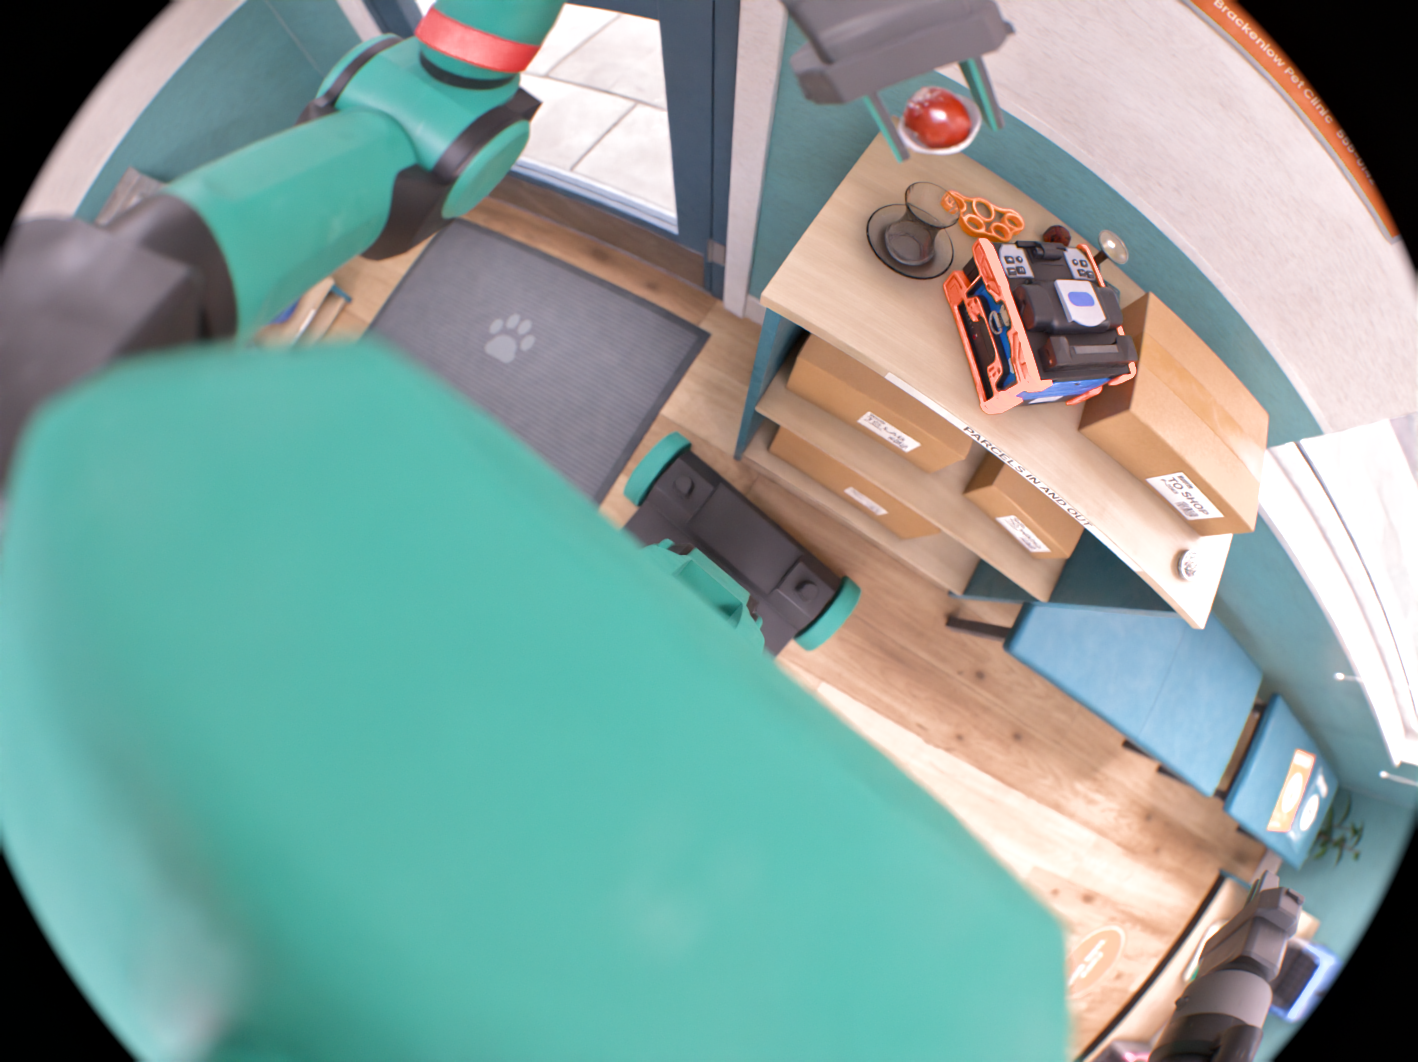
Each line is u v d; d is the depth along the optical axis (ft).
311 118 0.580
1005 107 1.457
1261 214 0.971
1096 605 2.515
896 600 4.670
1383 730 2.039
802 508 4.707
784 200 2.928
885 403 2.586
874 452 3.072
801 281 1.776
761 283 4.092
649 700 0.209
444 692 0.172
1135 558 1.729
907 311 1.770
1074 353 1.322
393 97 0.647
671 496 4.017
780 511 4.707
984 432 1.751
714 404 4.747
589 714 0.194
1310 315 1.084
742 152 2.604
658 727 0.204
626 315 4.770
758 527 4.073
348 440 0.206
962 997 0.178
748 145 2.518
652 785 0.188
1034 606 3.232
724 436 4.735
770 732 0.226
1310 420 1.455
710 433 4.737
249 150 0.438
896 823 0.225
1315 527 2.111
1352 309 0.852
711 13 1.689
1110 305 1.338
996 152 1.716
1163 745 3.168
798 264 1.779
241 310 0.486
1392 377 0.823
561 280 4.791
